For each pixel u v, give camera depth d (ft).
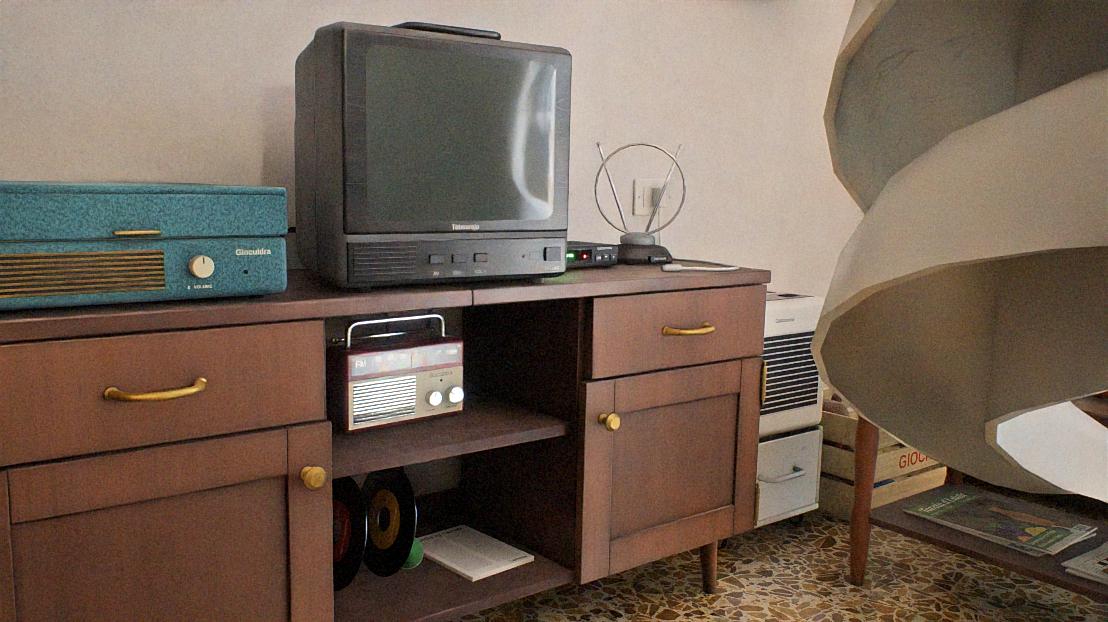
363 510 4.532
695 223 7.204
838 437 7.244
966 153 0.635
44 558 3.357
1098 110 0.549
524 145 4.392
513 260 4.449
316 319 3.890
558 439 5.025
